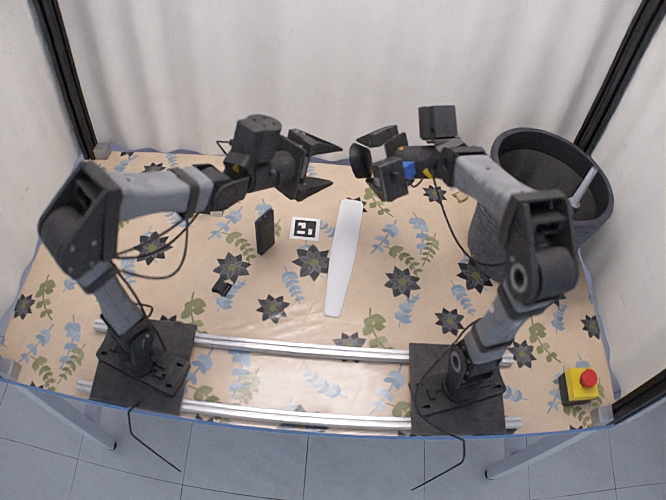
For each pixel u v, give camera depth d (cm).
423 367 86.6
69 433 133.2
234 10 88.7
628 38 81.8
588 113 101.8
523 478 140.6
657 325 77.1
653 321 79.2
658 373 69.2
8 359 75.1
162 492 127.2
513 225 54.0
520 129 96.5
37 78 87.2
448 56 95.4
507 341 68.5
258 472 136.3
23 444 127.0
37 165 93.9
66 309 87.9
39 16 78.9
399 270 103.3
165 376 79.0
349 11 88.2
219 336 87.0
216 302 93.7
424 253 106.9
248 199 111.7
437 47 94.2
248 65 100.5
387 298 98.5
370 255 105.0
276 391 83.6
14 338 81.5
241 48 96.8
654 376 70.2
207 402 78.6
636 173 88.2
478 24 87.6
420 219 113.3
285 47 94.4
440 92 103.5
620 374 88.9
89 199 50.9
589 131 102.2
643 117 84.4
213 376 83.9
